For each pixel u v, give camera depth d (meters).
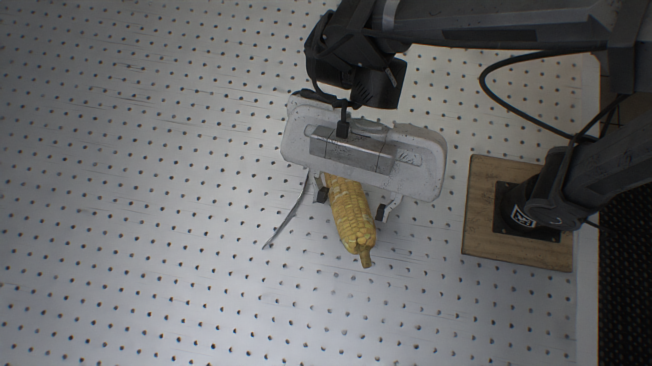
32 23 0.754
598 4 0.264
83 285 0.627
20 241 0.647
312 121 0.509
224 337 0.603
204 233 0.646
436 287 0.616
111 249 0.641
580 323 0.602
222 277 0.626
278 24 0.744
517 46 0.275
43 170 0.678
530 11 0.292
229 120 0.695
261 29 0.742
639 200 1.539
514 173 0.648
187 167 0.674
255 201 0.657
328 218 0.647
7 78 0.725
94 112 0.704
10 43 0.744
